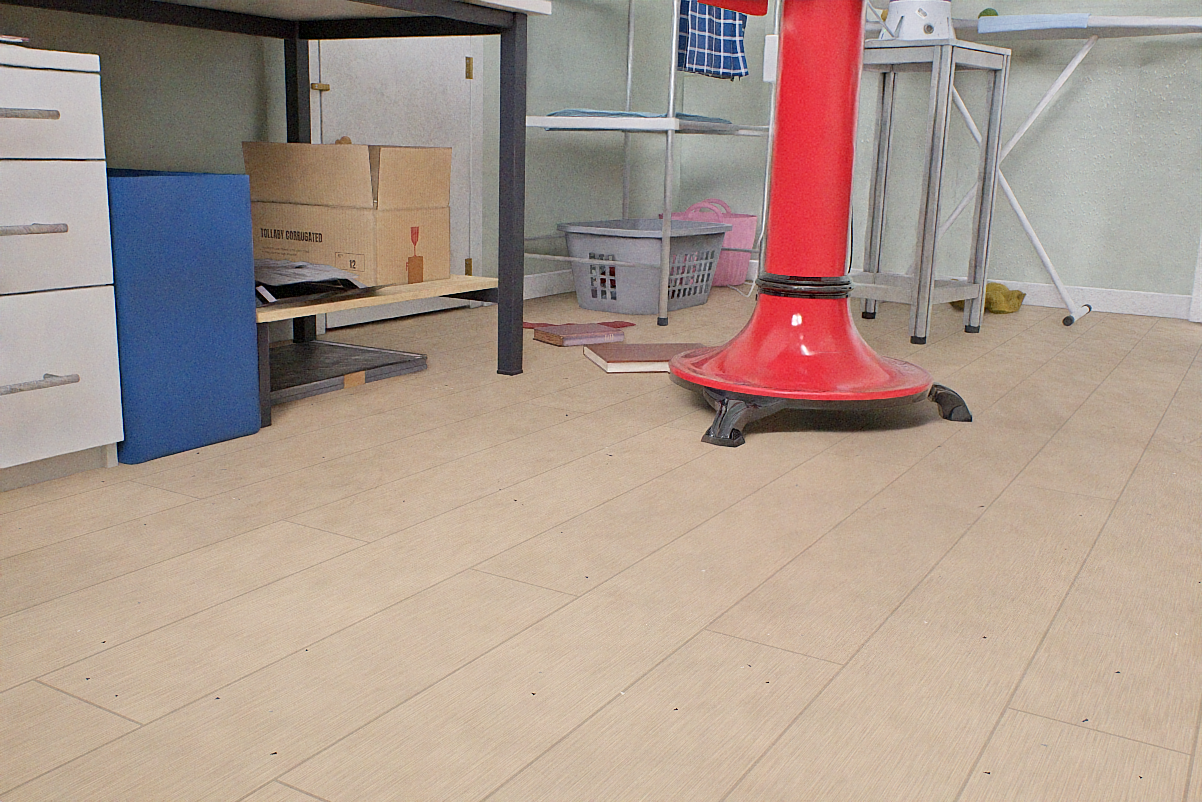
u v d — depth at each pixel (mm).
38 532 1399
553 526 1477
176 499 1541
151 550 1350
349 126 2856
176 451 1756
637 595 1257
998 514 1581
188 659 1072
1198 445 2002
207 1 2251
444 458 1779
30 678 1026
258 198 2338
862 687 1056
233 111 2557
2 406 1499
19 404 1520
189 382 1759
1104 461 1877
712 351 2168
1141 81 3584
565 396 2245
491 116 3370
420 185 2295
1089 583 1333
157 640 1111
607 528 1475
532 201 3613
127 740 926
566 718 983
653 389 2334
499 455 1806
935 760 932
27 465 1577
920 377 2072
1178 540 1494
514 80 2292
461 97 3218
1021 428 2090
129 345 1655
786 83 1996
